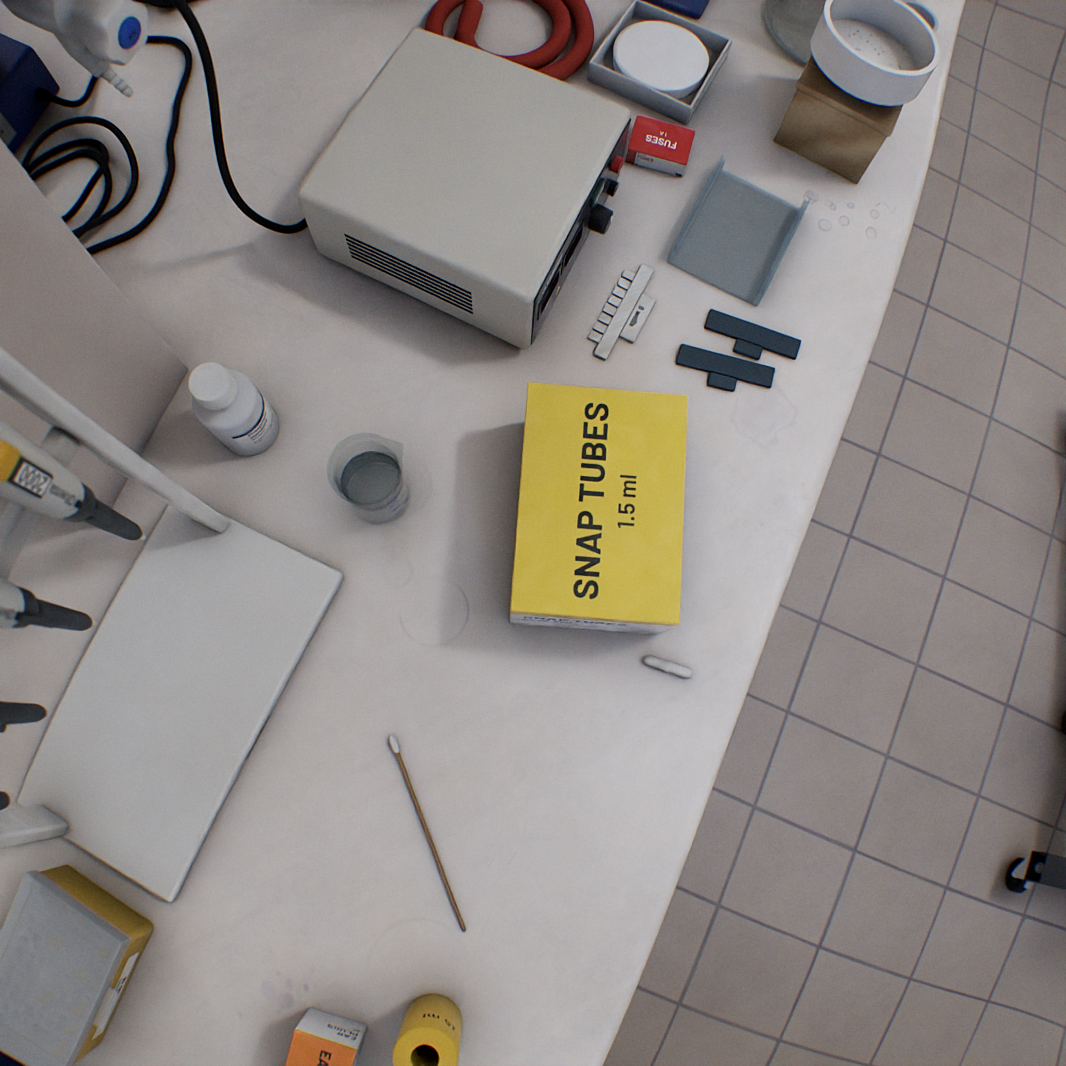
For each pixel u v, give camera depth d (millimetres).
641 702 617
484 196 596
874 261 704
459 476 647
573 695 616
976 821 1489
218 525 601
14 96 649
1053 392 1679
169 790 578
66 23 424
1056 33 1917
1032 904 1458
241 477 639
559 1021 569
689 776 608
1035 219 1775
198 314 665
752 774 1490
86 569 619
